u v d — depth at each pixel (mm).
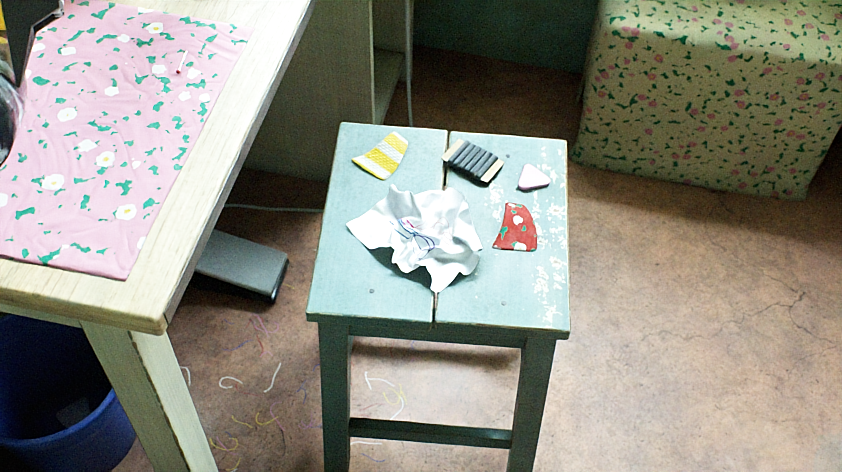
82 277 684
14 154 754
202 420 1425
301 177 1732
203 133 778
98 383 1446
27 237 704
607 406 1467
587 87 1663
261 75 824
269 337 1521
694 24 1518
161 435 886
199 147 768
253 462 1386
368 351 1512
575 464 1405
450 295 1050
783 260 1661
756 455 1425
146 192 735
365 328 1084
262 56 840
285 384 1468
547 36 1885
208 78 818
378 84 1784
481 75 1929
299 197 1707
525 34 1894
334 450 1305
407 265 1069
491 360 1510
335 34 1436
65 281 681
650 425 1450
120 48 837
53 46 836
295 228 1662
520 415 1197
